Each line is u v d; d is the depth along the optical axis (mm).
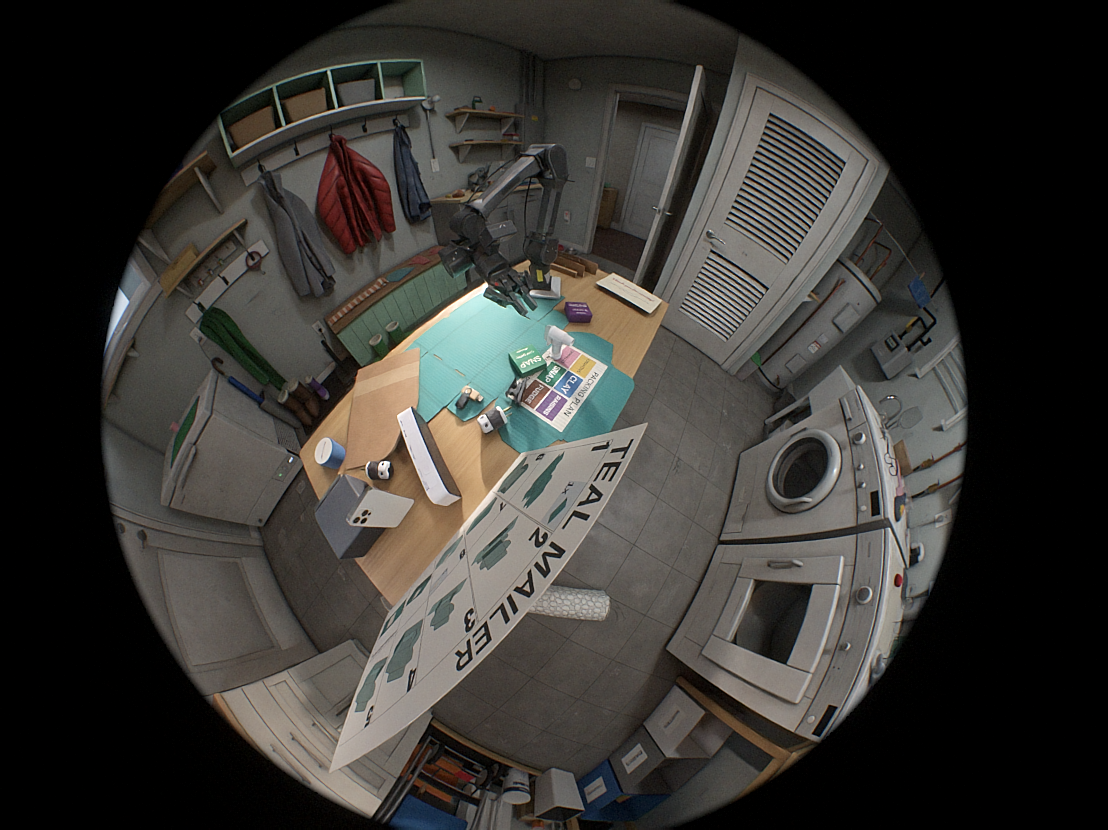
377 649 149
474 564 178
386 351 1410
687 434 1277
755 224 655
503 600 104
